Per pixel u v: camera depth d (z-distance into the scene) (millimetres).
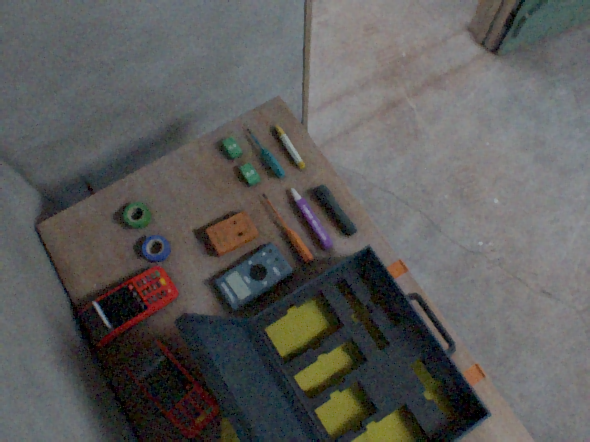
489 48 2205
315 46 2224
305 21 1329
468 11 2300
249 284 985
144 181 1083
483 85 2158
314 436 829
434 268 1872
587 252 1897
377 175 2003
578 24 2251
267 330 965
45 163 1216
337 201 1070
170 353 926
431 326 979
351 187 1984
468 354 960
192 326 645
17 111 1038
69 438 652
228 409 613
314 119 2093
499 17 2058
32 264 906
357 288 967
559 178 2005
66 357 806
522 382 1730
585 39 2252
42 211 1197
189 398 903
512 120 2098
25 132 1098
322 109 2110
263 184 1083
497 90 2149
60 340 824
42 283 900
